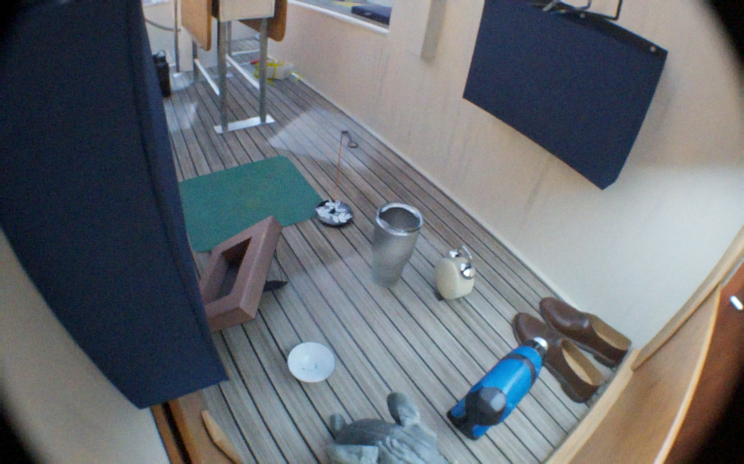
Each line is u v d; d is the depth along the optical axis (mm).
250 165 1208
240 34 2631
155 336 218
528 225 995
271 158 1255
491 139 1025
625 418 408
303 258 921
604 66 571
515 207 1021
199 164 1186
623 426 385
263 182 1142
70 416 123
